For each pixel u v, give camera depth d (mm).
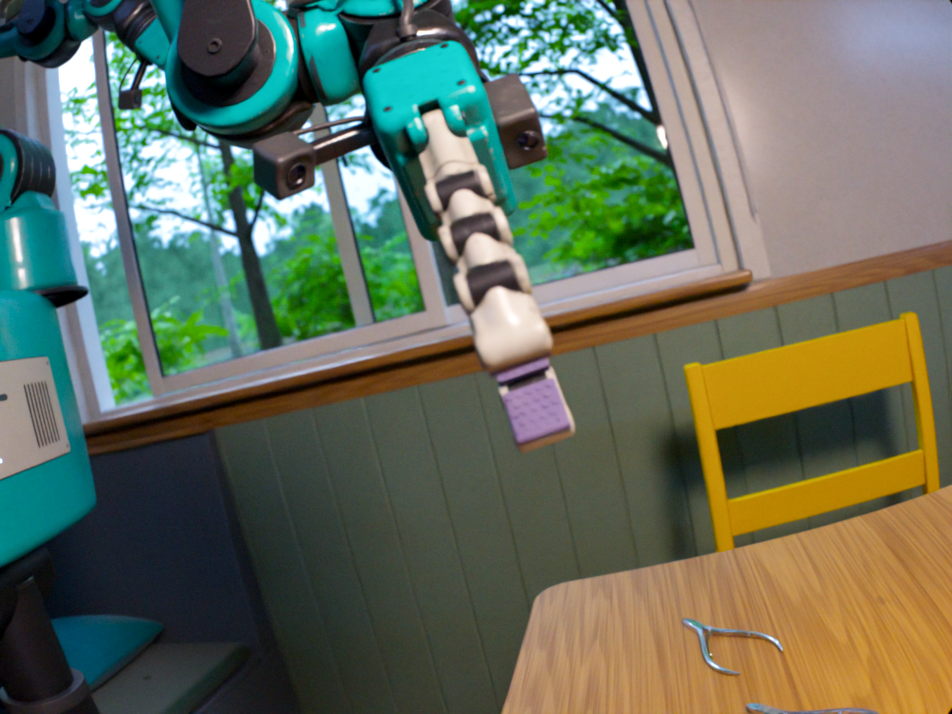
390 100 327
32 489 630
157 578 1592
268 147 352
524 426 298
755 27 1216
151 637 1508
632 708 446
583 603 638
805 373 1001
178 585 1577
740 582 585
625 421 1361
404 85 331
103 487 1625
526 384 313
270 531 1572
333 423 1505
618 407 1361
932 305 1187
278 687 1546
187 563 1567
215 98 406
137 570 1608
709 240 1373
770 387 1014
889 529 574
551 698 488
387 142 329
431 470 1465
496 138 342
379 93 333
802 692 393
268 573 1587
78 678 680
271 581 1588
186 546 1565
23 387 655
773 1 1198
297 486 1542
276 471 1552
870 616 447
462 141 311
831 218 1228
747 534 1327
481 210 278
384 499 1497
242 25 381
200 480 1548
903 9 1116
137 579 1609
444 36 379
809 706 374
